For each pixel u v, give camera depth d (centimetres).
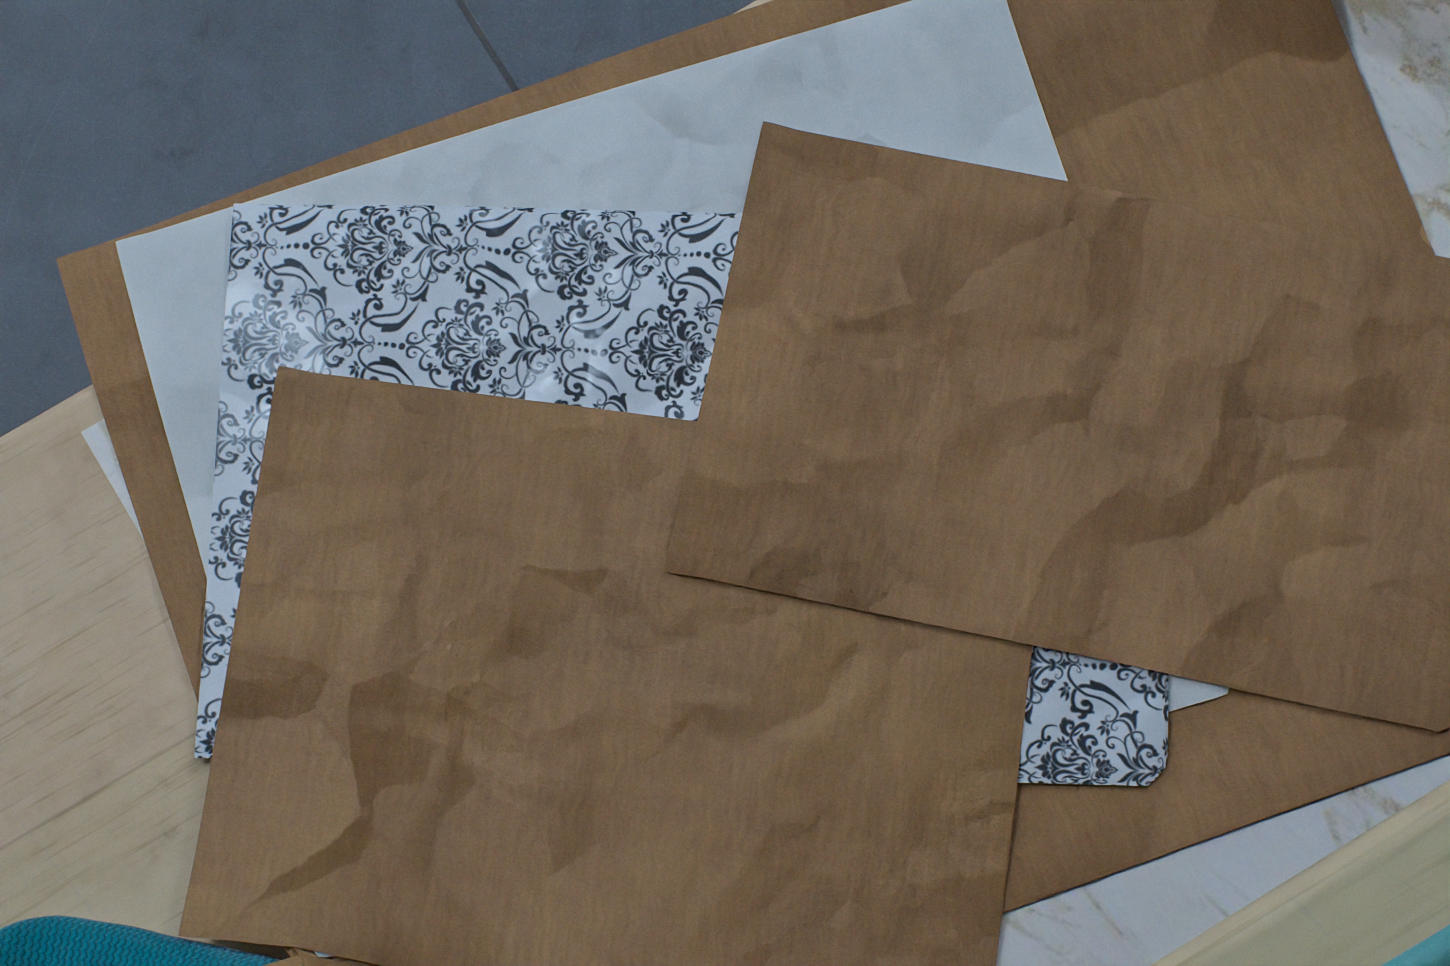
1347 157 110.9
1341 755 106.7
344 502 108.5
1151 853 106.1
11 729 107.7
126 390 109.9
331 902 105.2
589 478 108.6
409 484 108.6
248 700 107.2
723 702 107.0
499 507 108.4
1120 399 109.0
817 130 111.3
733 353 109.4
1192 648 107.1
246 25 204.5
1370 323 109.6
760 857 106.0
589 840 106.2
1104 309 109.6
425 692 107.2
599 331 109.8
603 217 110.5
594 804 106.4
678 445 108.8
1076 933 105.7
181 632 108.1
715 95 111.5
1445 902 35.7
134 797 107.2
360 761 106.7
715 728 106.8
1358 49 111.9
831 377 109.2
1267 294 109.8
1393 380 109.2
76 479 109.4
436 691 107.2
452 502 108.5
